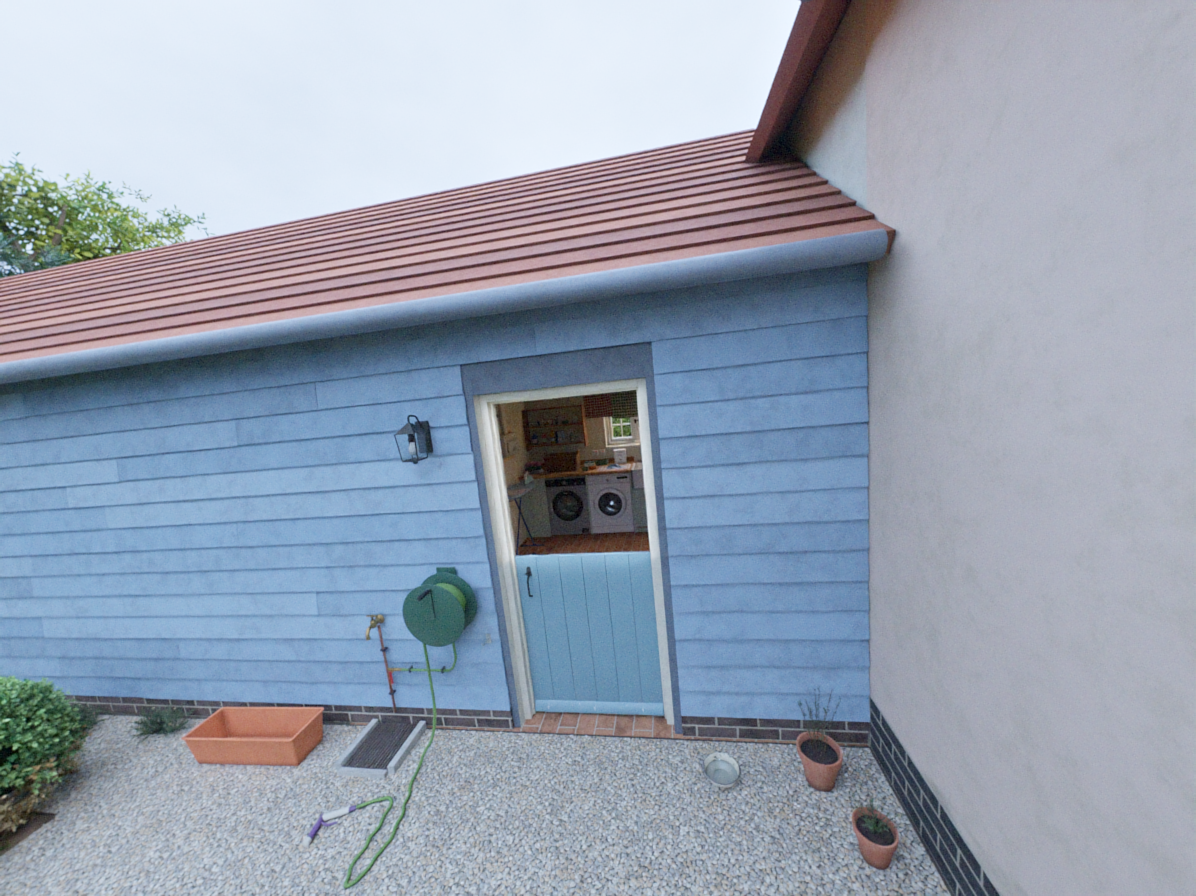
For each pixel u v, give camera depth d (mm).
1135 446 844
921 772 1732
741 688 2269
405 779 2286
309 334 1991
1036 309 1042
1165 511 801
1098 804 979
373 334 2273
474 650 2510
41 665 3143
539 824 1973
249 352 2415
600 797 2073
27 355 2494
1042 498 1066
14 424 2797
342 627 2635
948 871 1588
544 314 2106
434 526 2411
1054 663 1068
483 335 2185
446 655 2544
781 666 2227
